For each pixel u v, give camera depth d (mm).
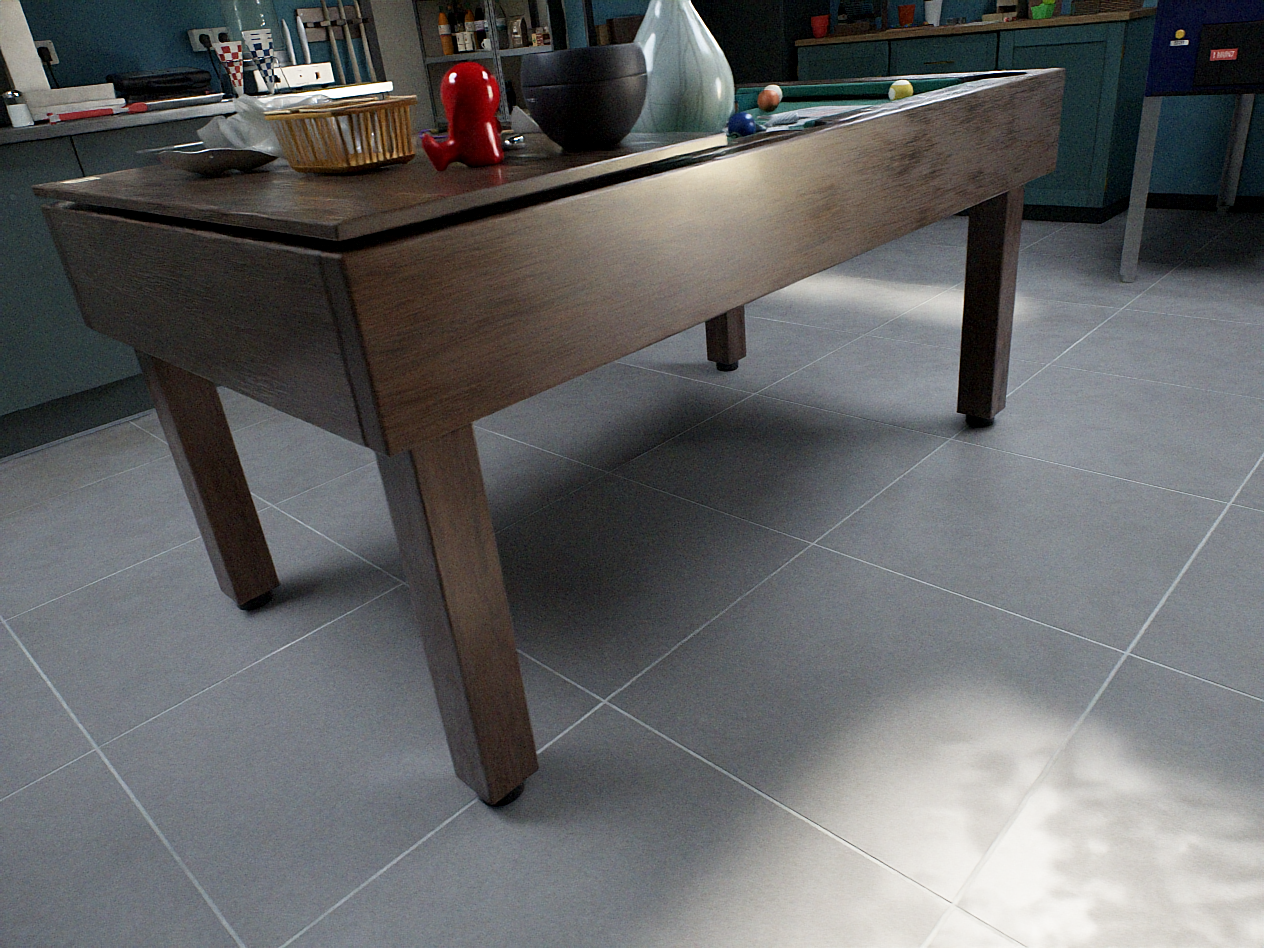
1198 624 1493
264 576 1803
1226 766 1222
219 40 3281
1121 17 3586
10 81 2815
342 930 1128
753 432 2359
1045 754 1273
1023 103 1816
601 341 1117
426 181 1030
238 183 1204
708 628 1615
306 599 1836
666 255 1165
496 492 2190
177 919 1167
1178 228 3801
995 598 1611
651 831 1219
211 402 1644
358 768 1383
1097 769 1240
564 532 1980
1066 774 1237
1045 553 1724
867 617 1598
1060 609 1565
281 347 1018
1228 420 2151
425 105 6968
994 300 2088
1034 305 3071
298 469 2434
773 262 1336
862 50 4383
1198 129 3942
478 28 6601
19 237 2543
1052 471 2011
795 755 1318
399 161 1193
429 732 1441
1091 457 2052
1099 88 3747
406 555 1122
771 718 1392
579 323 1083
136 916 1177
